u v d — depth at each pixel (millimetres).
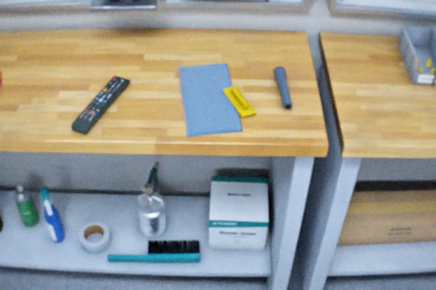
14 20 1754
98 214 2194
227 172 2252
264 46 1727
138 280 2181
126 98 1548
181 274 2037
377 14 1694
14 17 1746
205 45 1724
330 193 1697
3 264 2027
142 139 1440
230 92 1556
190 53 1694
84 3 1672
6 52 1696
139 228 2154
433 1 1664
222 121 1486
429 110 1543
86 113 1473
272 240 2048
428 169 2243
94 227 2107
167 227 2161
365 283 2183
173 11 1746
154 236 2116
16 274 2169
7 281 2143
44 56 1680
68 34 1761
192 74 1619
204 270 2031
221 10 1744
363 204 2099
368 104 1553
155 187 2085
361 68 1665
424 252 2087
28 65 1649
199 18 1764
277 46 1729
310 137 1457
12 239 2092
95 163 2220
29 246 2074
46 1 1675
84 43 1726
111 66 1646
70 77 1609
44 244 2084
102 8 1505
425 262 2054
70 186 2317
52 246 2079
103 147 1447
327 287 2172
